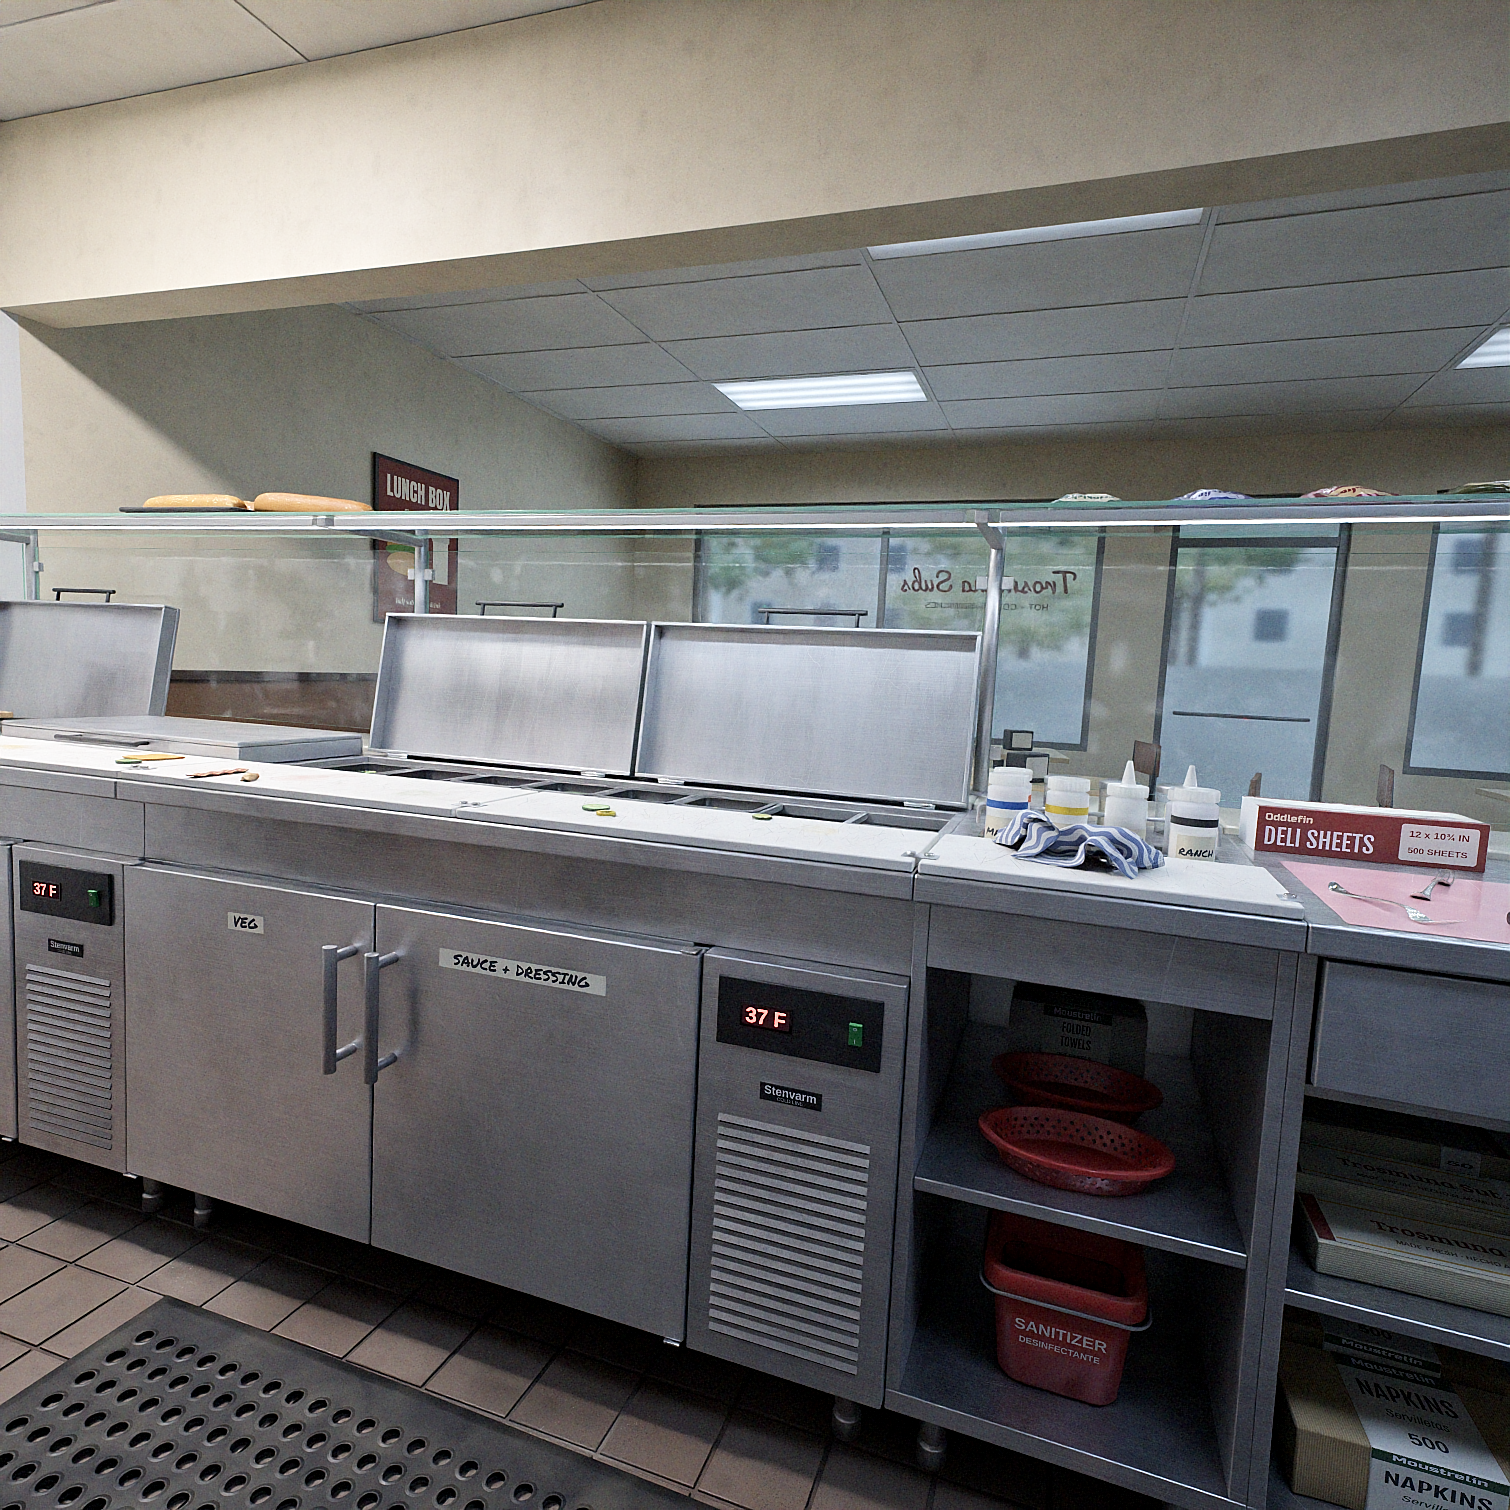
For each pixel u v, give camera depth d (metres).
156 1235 1.799
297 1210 1.609
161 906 1.665
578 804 1.531
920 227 2.136
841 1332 1.285
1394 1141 1.409
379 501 4.599
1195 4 1.825
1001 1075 1.499
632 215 2.253
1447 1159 1.387
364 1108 1.542
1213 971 1.106
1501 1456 1.131
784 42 2.098
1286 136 1.790
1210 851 1.338
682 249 2.305
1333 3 1.751
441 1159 1.495
